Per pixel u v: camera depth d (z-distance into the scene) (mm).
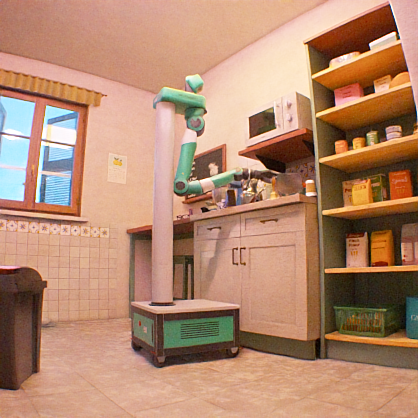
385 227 1967
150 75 3570
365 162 1948
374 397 1179
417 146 1639
